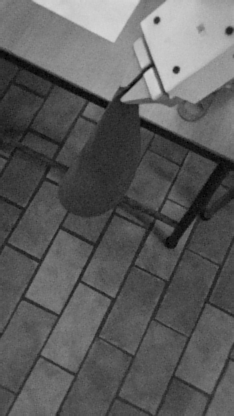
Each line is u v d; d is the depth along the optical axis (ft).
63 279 4.656
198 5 1.360
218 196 4.943
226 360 4.567
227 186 4.980
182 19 1.387
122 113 1.638
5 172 4.887
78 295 4.631
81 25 2.495
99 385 4.445
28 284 4.638
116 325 4.581
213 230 4.853
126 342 4.547
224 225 4.871
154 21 1.434
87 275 4.682
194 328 4.622
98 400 4.414
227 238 4.840
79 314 4.588
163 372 4.503
